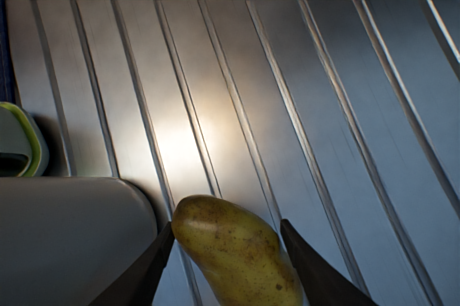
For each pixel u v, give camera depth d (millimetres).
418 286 186
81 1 264
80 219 116
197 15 242
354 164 202
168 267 214
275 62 228
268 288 98
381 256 191
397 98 214
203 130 225
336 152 206
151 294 87
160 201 223
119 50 249
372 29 218
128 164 232
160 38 244
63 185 131
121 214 153
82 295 103
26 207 96
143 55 245
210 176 231
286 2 230
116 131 238
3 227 82
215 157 220
